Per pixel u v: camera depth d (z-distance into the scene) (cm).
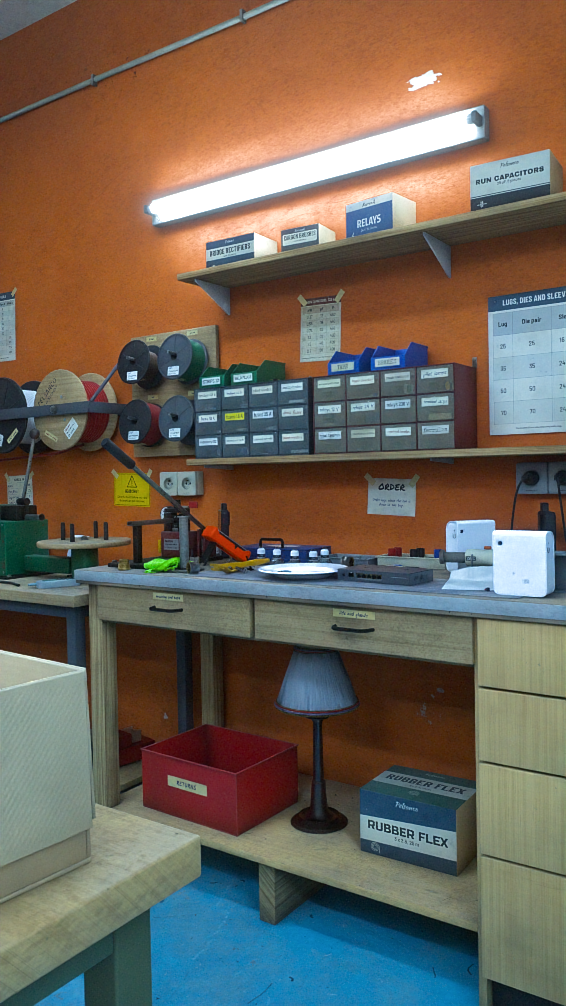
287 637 194.2
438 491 233.7
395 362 221.5
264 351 267.4
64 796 59.8
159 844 65.3
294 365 260.8
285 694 217.5
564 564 173.6
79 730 61.0
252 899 217.5
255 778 221.4
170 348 275.1
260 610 198.6
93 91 309.6
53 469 329.5
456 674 232.3
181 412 273.0
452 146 224.5
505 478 222.3
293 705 214.3
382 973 184.1
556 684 157.5
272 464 267.0
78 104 314.5
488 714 165.5
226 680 281.0
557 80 211.1
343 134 247.9
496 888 165.7
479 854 169.6
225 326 276.4
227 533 256.4
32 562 285.1
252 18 266.1
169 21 286.6
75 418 293.5
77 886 58.8
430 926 202.8
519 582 165.5
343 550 252.5
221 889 223.1
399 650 177.2
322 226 239.3
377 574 188.7
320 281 254.2
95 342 313.2
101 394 302.8
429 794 200.7
